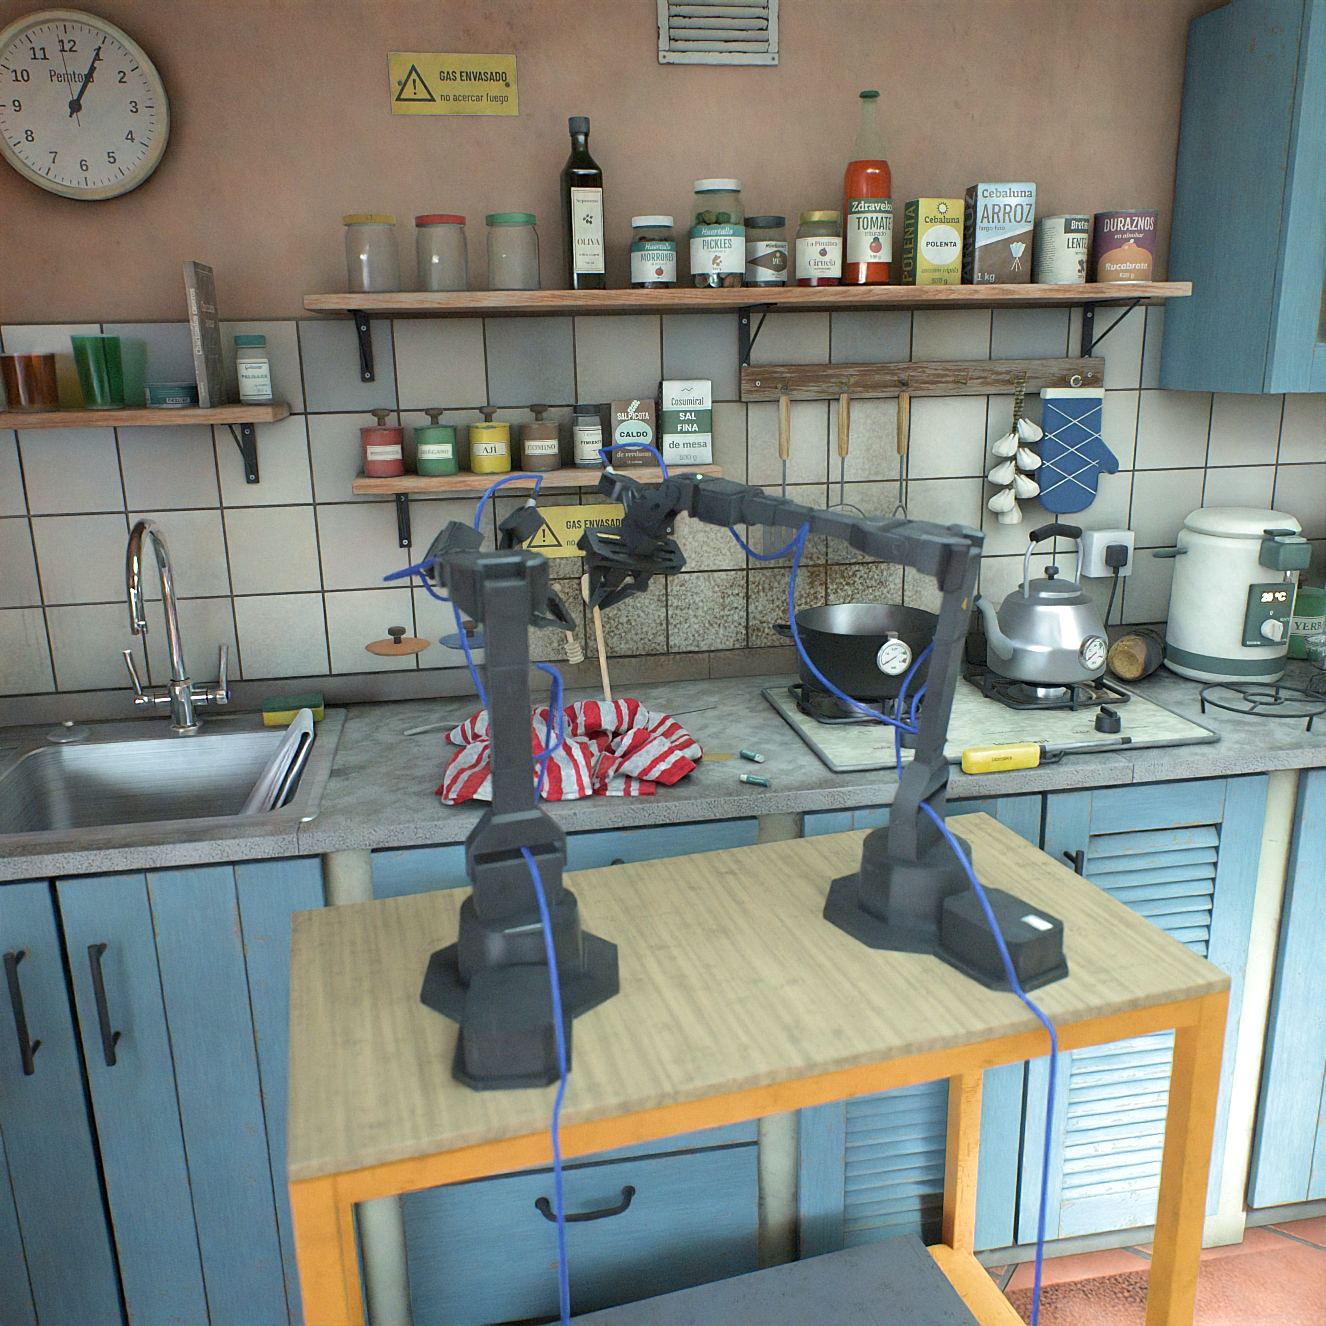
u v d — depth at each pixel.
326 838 1.508
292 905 1.533
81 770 1.875
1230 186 1.940
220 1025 1.558
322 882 1.536
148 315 1.867
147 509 1.931
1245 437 2.232
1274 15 1.814
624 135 1.920
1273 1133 1.913
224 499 1.948
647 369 2.011
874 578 2.176
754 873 1.472
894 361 2.081
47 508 1.905
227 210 1.849
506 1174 1.698
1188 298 2.069
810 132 1.968
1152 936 1.295
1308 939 1.827
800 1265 1.632
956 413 2.123
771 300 1.819
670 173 1.947
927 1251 1.652
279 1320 1.685
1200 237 2.025
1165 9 2.016
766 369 2.026
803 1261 1.639
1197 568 2.034
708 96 1.927
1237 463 2.243
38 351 1.845
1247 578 1.986
